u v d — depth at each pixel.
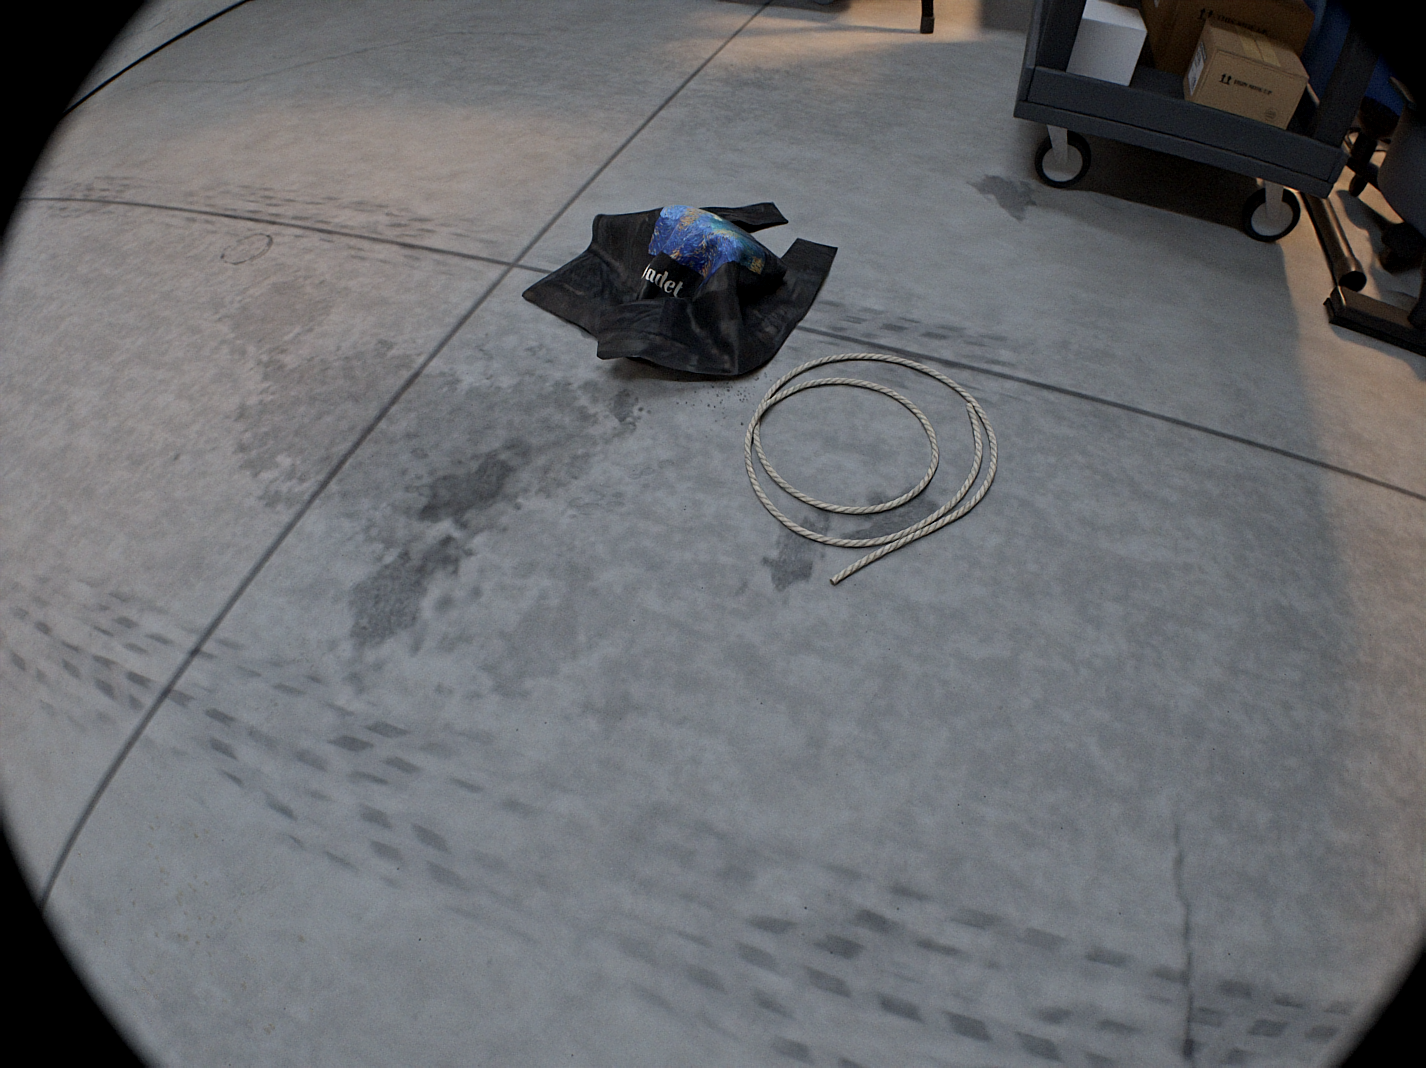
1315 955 0.420
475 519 0.633
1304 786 0.490
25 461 0.680
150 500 0.646
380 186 0.980
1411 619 0.571
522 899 0.454
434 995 0.418
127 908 0.432
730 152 1.019
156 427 0.704
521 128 1.074
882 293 0.823
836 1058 0.402
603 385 0.732
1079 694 0.538
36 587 0.585
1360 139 0.954
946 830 0.481
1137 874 0.460
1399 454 0.688
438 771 0.502
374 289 0.833
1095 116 0.830
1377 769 0.494
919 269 0.851
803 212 0.923
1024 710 0.531
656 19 1.363
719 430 0.696
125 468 0.670
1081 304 0.817
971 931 0.443
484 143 1.047
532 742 0.516
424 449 0.681
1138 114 0.807
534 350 0.764
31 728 0.505
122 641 0.556
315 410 0.714
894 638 0.566
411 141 1.061
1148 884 0.456
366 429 0.697
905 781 0.501
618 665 0.552
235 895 0.446
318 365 0.754
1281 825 0.474
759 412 0.693
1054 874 0.462
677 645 0.562
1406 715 0.519
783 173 0.983
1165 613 0.578
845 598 0.587
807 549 0.615
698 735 0.520
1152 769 0.502
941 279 0.840
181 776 0.492
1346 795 0.484
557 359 0.755
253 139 1.101
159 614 0.572
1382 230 0.969
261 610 0.577
